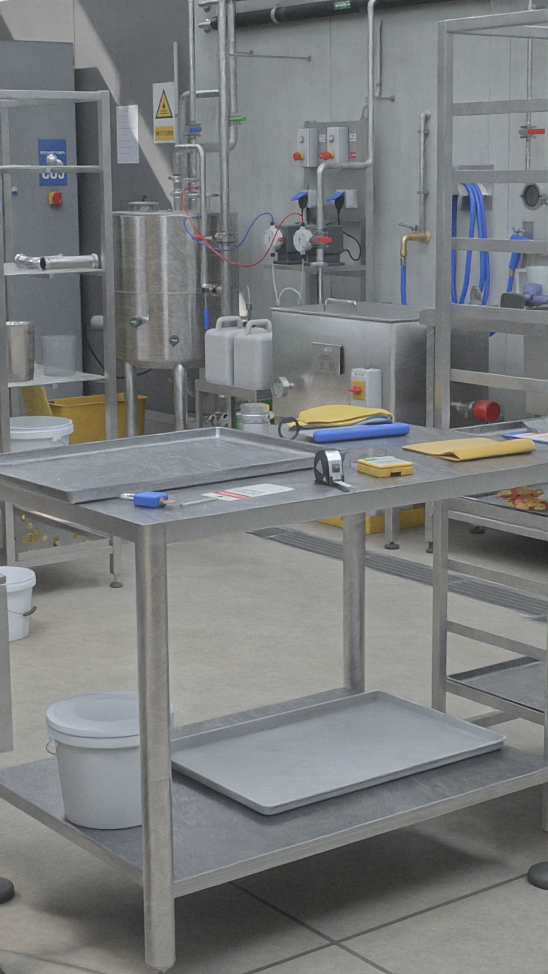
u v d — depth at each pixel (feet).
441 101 11.382
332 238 23.123
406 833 11.642
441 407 11.761
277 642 16.429
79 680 15.239
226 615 17.450
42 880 10.905
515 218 21.485
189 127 24.870
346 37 23.742
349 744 11.015
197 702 14.579
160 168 28.008
